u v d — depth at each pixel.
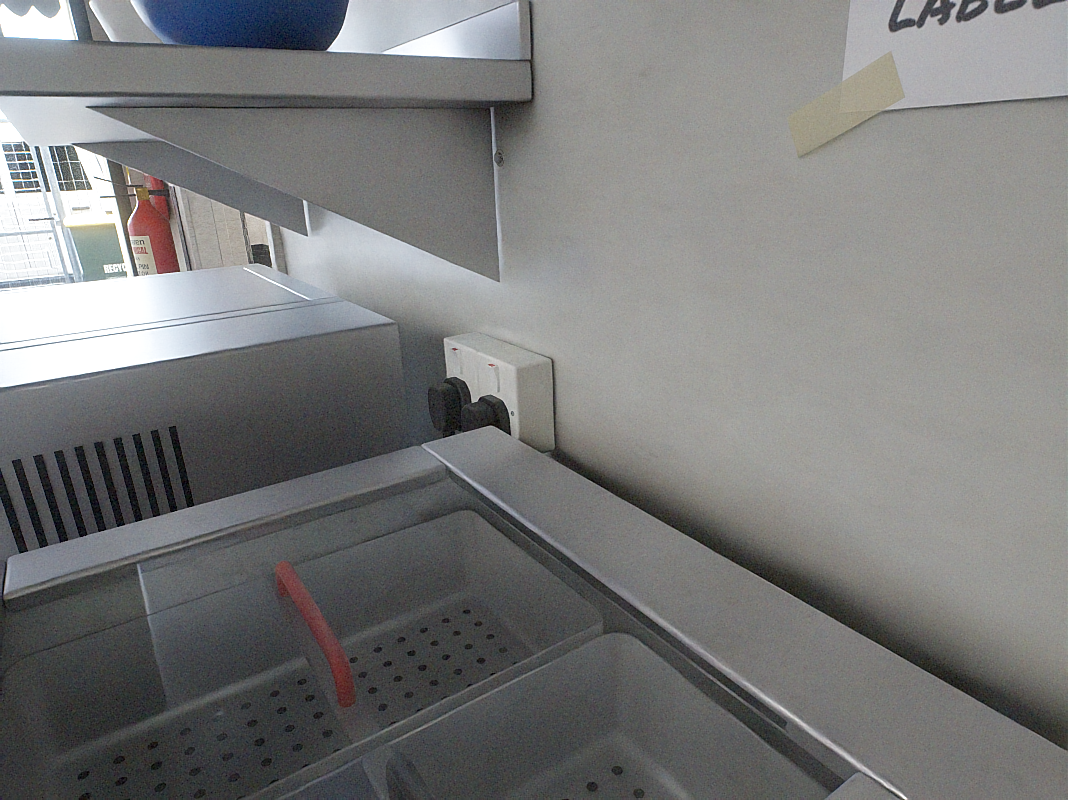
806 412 0.336
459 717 0.297
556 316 0.498
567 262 0.473
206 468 0.535
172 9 0.379
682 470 0.421
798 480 0.349
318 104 0.419
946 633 0.301
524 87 0.454
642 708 0.341
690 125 0.357
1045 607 0.264
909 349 0.287
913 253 0.276
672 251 0.387
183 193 1.797
